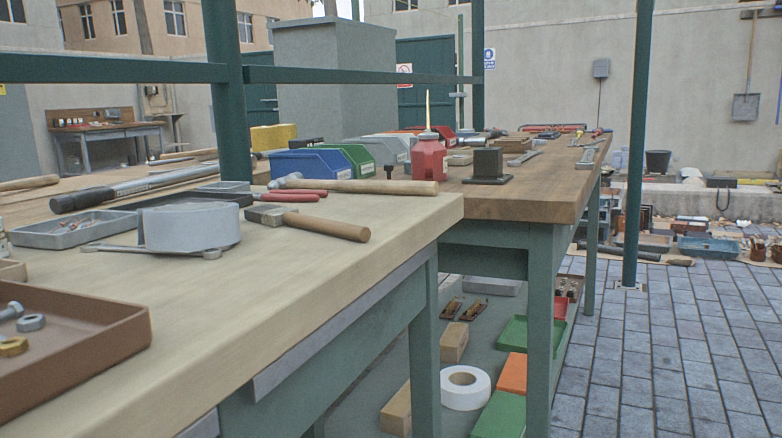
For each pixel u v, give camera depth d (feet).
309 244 2.119
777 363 6.569
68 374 1.082
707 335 7.373
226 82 3.578
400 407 4.599
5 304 1.531
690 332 7.478
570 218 3.076
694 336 7.353
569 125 21.451
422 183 3.000
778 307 8.177
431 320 3.069
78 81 2.630
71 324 1.394
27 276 1.795
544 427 3.538
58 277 1.839
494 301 7.337
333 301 1.761
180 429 1.175
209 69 3.428
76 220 2.569
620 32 20.488
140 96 27.632
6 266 1.831
